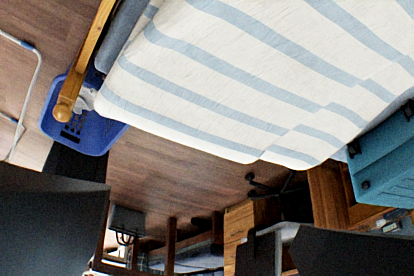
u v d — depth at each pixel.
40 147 1.938
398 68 0.685
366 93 0.741
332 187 1.918
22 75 1.448
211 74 0.645
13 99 1.589
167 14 0.546
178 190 2.248
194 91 0.679
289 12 0.546
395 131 0.862
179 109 0.720
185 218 2.708
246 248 1.675
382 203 0.925
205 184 2.163
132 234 2.524
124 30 0.705
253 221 2.086
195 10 0.534
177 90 0.678
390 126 0.889
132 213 2.569
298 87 0.671
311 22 0.559
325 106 0.769
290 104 0.709
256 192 2.267
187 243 2.643
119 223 2.407
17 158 2.123
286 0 0.531
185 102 0.703
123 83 0.667
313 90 0.679
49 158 1.496
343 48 0.600
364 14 0.547
